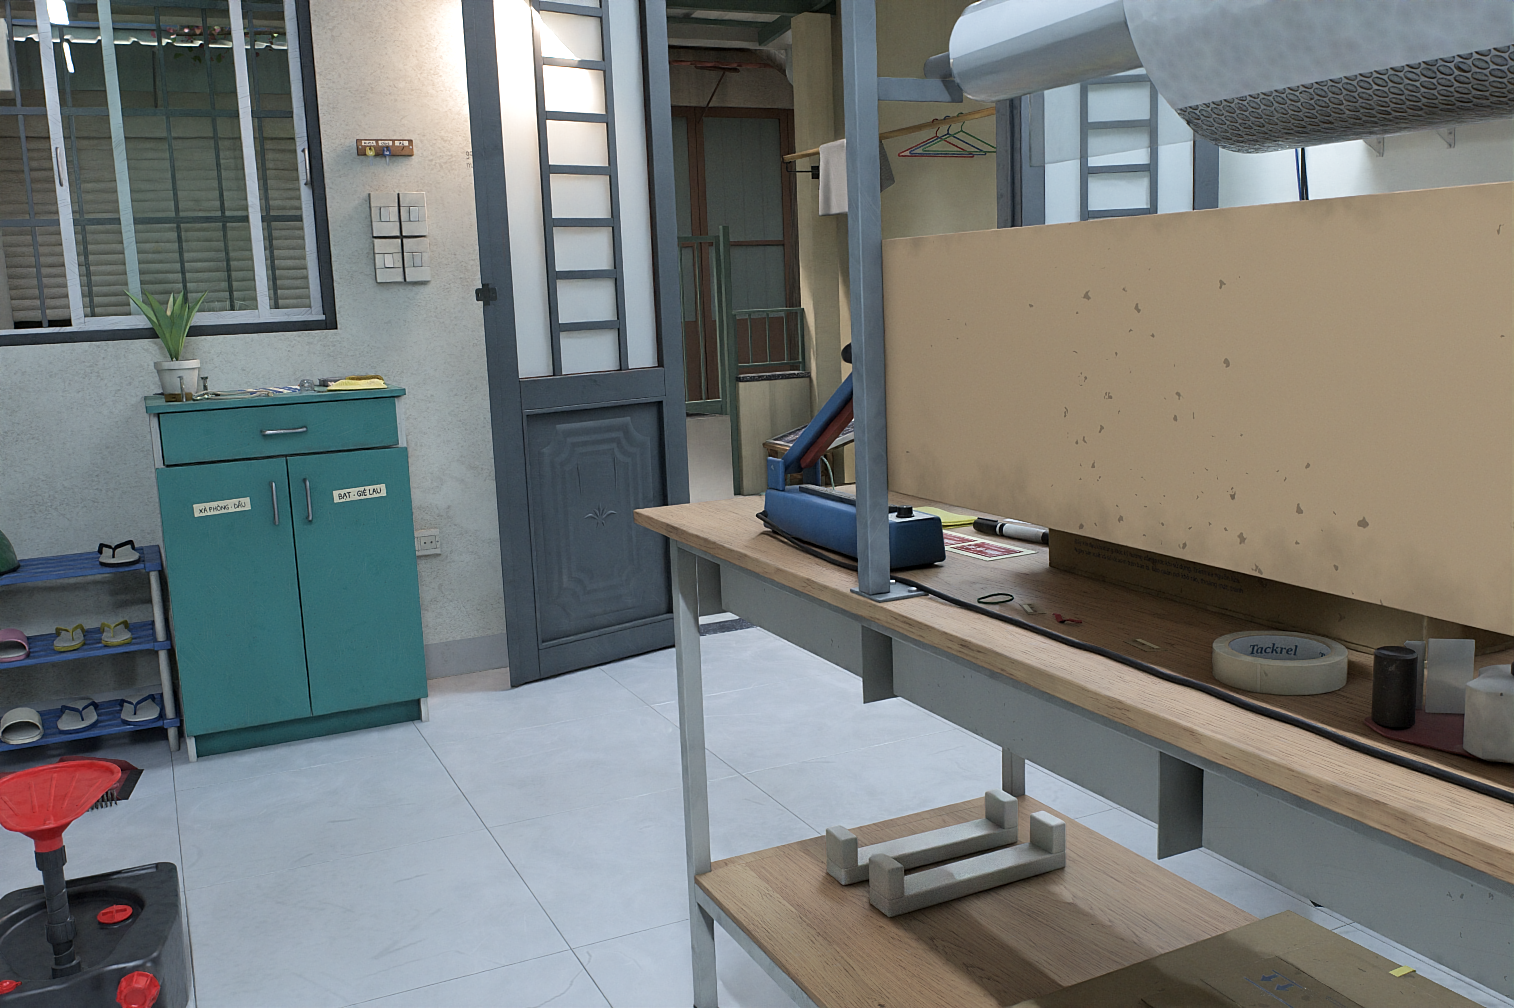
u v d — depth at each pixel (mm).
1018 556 1520
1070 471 1068
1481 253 723
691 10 7219
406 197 3700
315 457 3305
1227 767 956
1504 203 708
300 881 2584
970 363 1180
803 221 7136
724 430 5924
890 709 3490
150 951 1966
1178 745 942
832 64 7112
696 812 1988
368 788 3068
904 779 2995
